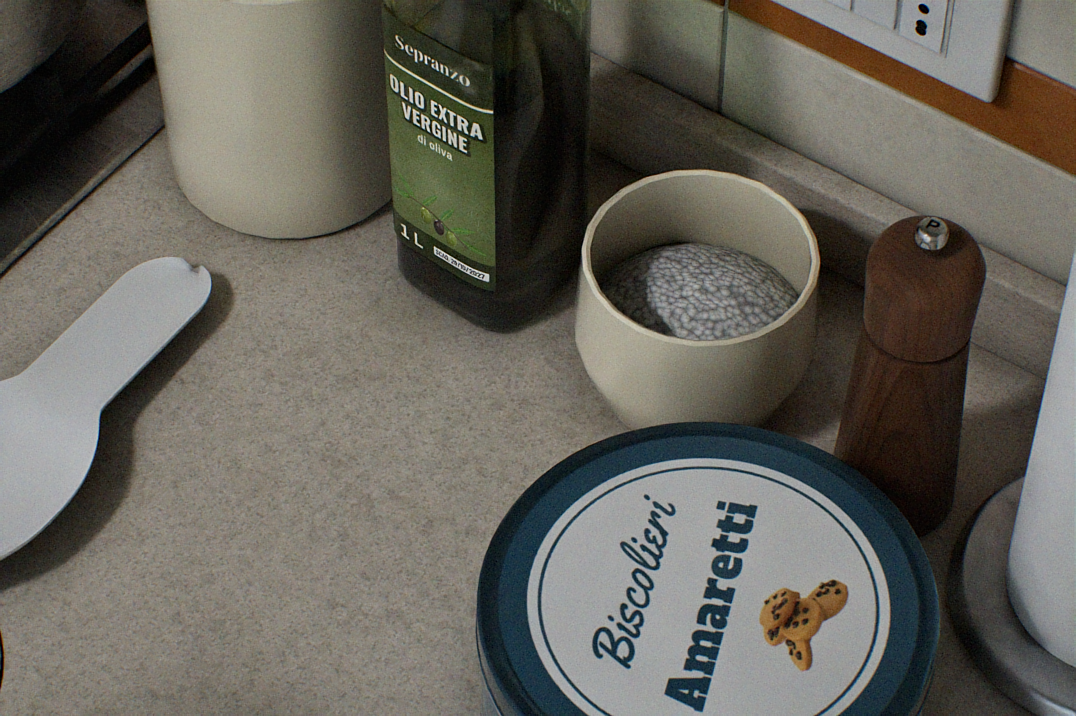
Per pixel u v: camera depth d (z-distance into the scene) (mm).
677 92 1363
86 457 1258
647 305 1269
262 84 1277
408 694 1202
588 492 1169
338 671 1209
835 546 1151
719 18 1308
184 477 1275
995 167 1261
